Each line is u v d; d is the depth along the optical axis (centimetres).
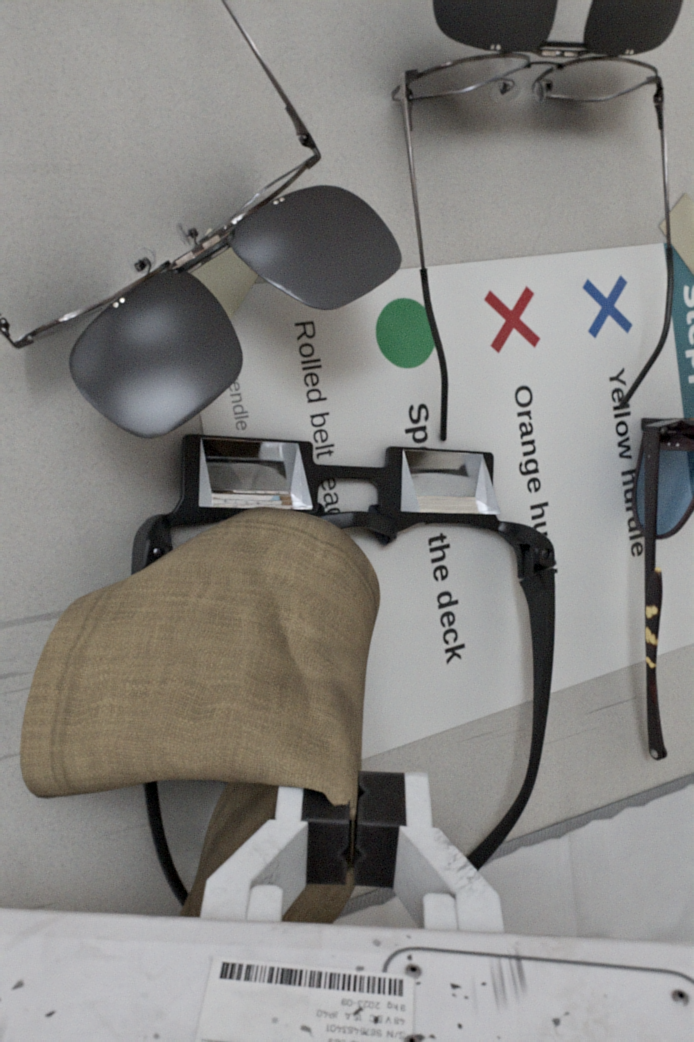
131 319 24.0
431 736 33.2
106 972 15.6
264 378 29.8
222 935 16.3
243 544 25.0
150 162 28.0
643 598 37.2
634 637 37.1
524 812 35.1
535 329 34.4
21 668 26.9
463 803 33.9
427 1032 15.0
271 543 25.1
